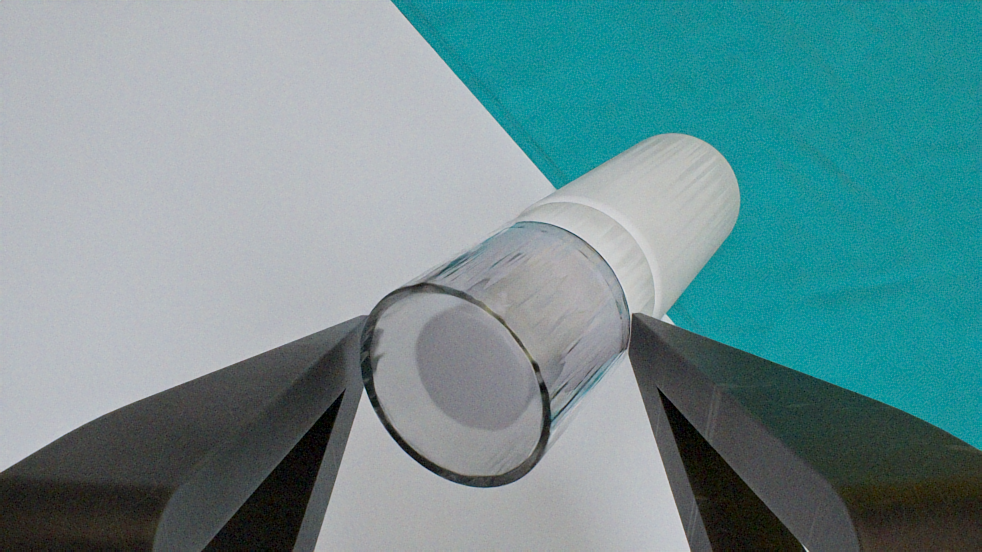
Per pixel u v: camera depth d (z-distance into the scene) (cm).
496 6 47.5
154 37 46.4
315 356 11.7
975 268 41.4
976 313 40.4
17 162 43.1
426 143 43.9
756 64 46.1
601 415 38.3
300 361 11.4
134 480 7.5
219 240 41.5
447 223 42.1
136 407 9.4
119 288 40.4
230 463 8.5
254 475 9.3
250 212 42.2
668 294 16.2
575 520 36.4
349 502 36.6
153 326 39.7
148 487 7.4
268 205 42.3
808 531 7.8
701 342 12.1
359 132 44.1
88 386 38.5
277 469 11.8
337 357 12.4
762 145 44.1
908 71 46.1
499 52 46.2
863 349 39.6
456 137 44.1
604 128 44.3
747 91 45.4
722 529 10.9
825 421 8.8
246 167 43.2
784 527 10.9
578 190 16.4
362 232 41.8
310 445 12.2
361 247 41.5
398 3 47.5
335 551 35.8
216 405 9.5
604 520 36.4
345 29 46.8
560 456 37.5
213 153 43.5
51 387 38.4
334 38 46.6
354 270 41.0
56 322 39.7
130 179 42.8
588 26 47.0
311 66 45.8
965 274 41.3
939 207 42.7
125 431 8.6
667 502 36.8
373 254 41.3
